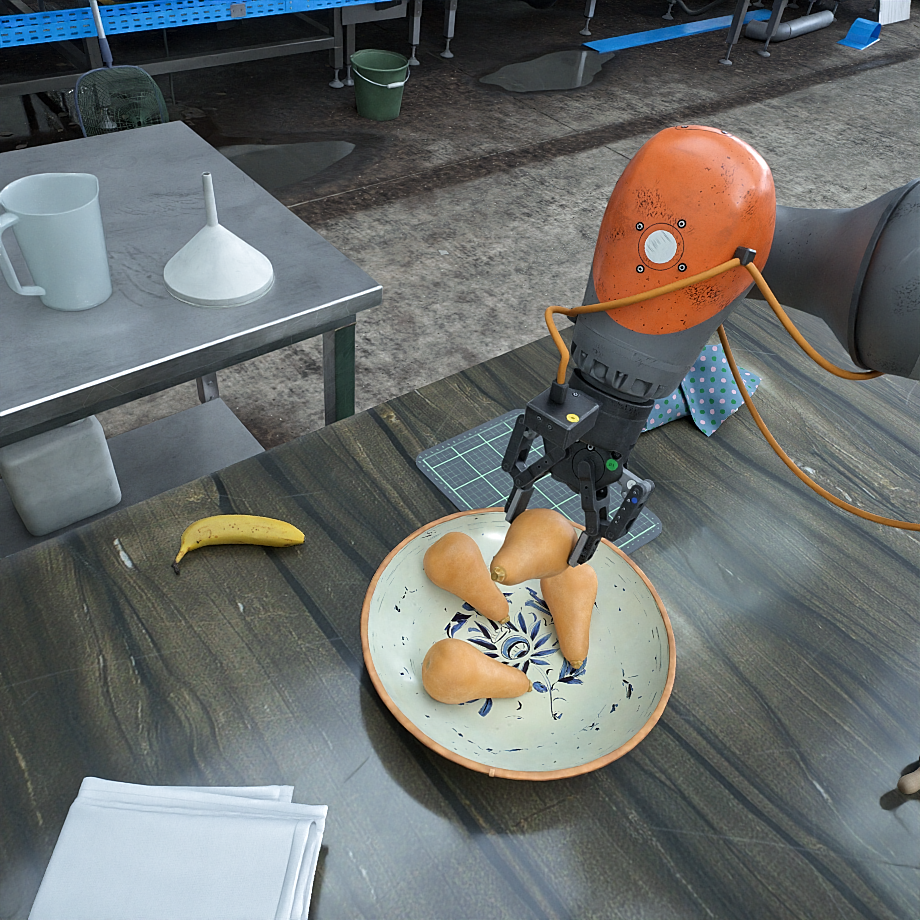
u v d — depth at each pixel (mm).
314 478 1097
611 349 634
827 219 637
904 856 799
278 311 1160
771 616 999
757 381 1283
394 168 3574
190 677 868
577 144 3960
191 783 787
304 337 1235
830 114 4586
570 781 824
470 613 944
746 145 572
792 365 1394
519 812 796
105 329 1093
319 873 739
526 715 858
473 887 743
